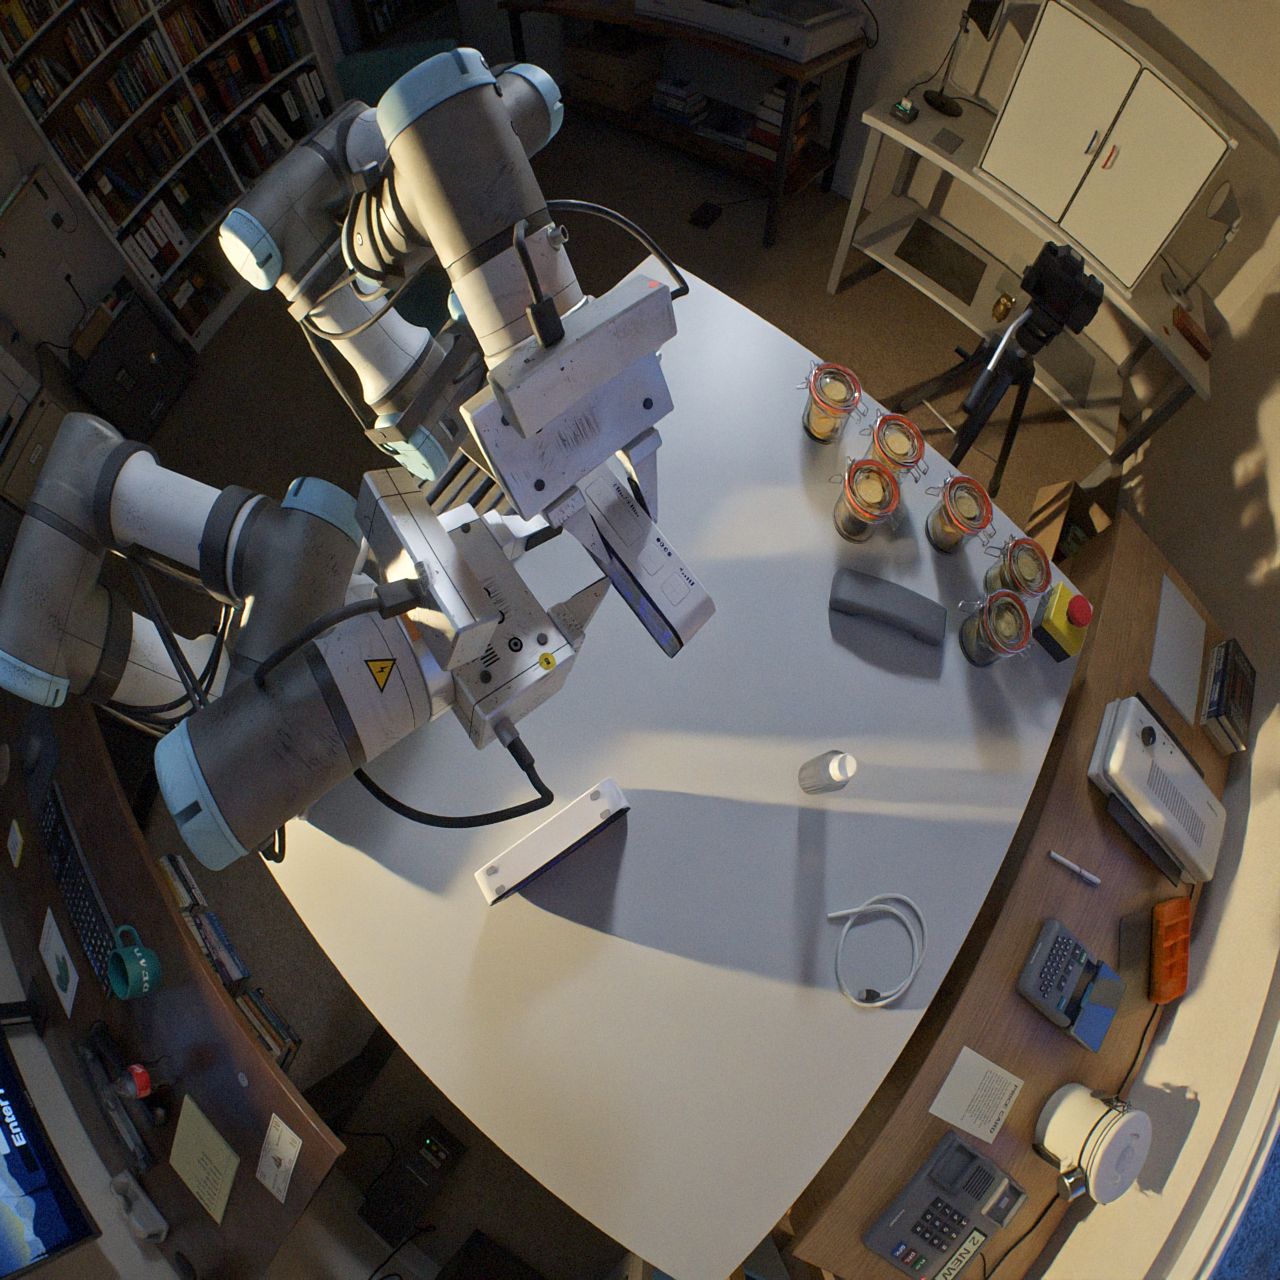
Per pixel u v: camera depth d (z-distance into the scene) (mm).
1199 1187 323
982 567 697
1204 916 614
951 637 668
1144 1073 556
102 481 203
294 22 1200
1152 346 1514
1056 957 588
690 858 593
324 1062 1154
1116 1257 359
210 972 604
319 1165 528
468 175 191
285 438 1679
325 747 207
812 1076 528
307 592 270
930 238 1786
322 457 1653
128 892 607
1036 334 794
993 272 1766
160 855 1263
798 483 718
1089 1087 562
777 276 1901
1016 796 615
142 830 1277
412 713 245
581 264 1894
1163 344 1031
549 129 296
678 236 1950
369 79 875
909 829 604
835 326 1839
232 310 1893
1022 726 639
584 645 653
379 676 227
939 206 1826
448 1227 1042
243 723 182
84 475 196
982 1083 577
